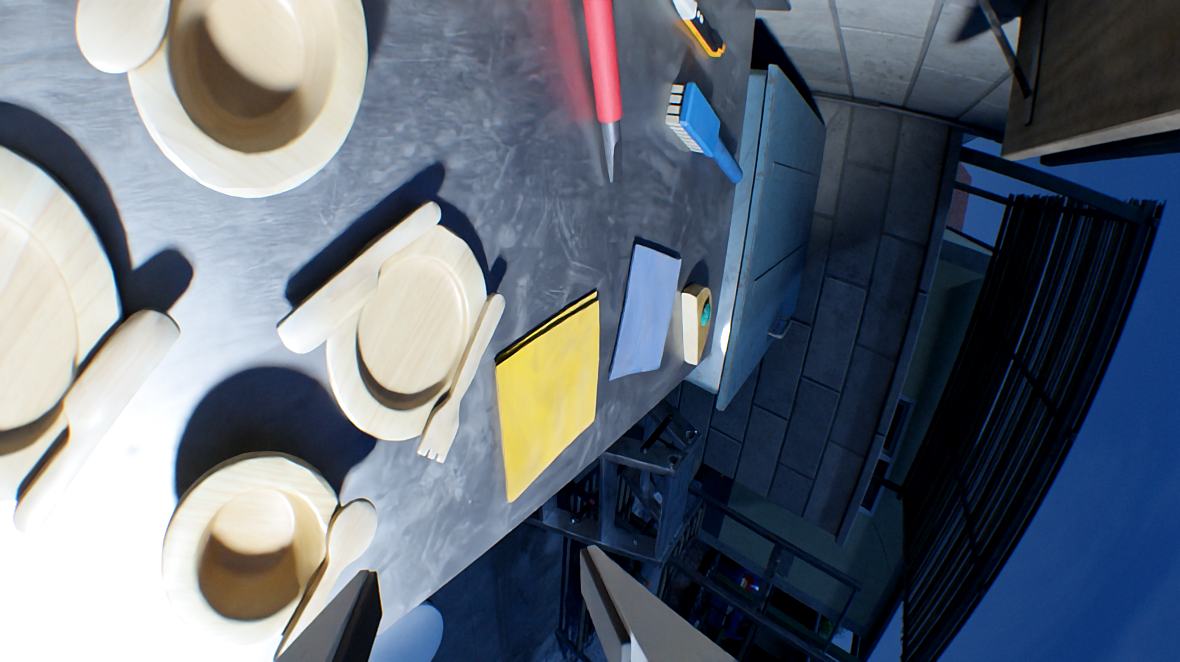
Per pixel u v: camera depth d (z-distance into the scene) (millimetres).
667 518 1383
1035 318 1666
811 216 1487
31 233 85
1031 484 1241
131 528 141
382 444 276
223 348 175
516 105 301
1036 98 318
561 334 411
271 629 195
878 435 1521
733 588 2416
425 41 228
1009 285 2138
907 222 1323
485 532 396
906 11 547
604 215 431
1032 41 331
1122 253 962
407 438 280
